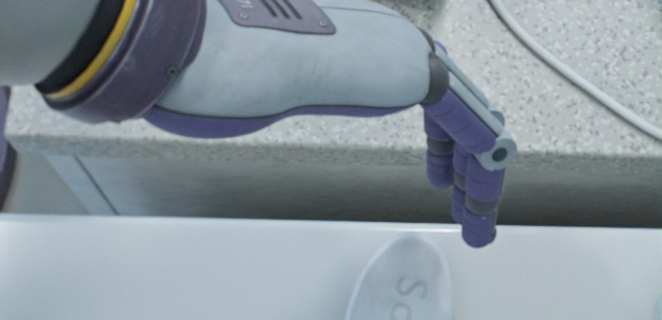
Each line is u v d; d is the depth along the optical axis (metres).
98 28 0.315
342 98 0.371
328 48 0.368
